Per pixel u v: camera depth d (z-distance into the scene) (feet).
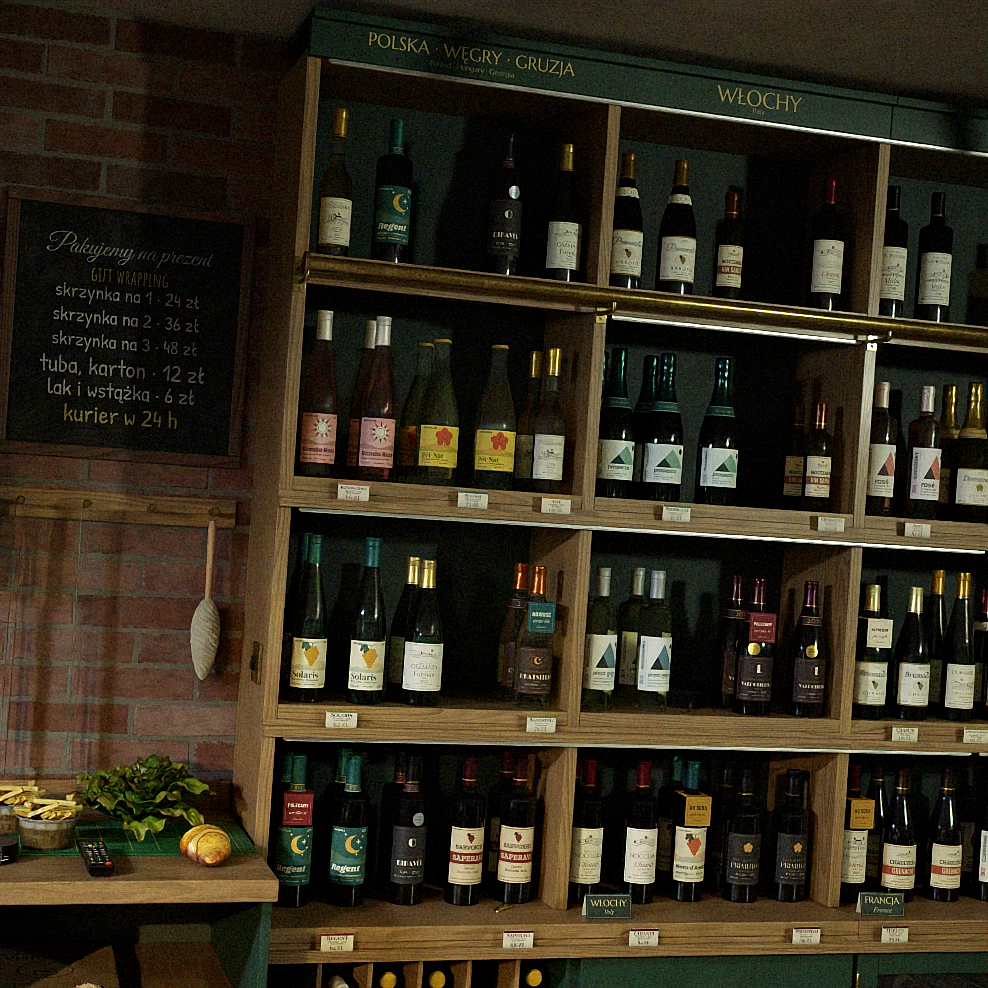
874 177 11.935
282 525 10.666
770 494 12.843
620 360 11.537
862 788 13.132
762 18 10.507
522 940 10.760
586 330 11.408
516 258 11.277
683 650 12.650
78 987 9.650
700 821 11.730
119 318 11.348
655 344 12.532
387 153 11.100
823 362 12.473
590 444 11.286
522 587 11.704
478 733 10.996
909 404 13.190
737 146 12.409
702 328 11.518
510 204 11.221
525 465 11.660
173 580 11.509
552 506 11.145
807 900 12.075
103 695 11.390
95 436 11.315
